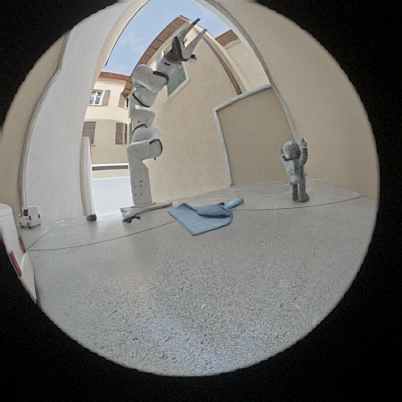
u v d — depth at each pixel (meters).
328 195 0.136
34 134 0.254
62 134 0.856
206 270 0.081
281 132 0.847
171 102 2.773
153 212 0.400
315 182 0.322
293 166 0.186
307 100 0.223
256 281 0.053
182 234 0.173
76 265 0.072
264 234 0.116
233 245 0.113
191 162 2.433
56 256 0.070
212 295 0.052
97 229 0.220
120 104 5.755
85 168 2.475
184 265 0.093
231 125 1.245
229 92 1.583
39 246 0.068
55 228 0.188
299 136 0.652
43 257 0.051
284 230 0.106
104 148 5.178
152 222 0.266
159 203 0.553
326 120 0.146
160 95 3.177
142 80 0.307
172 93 2.604
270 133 0.935
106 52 1.546
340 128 0.084
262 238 0.109
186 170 2.567
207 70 1.788
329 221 0.067
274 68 0.383
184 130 2.500
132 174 0.501
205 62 1.767
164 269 0.089
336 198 0.101
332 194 0.127
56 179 0.773
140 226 0.239
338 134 0.103
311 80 0.110
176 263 0.098
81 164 2.396
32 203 0.275
